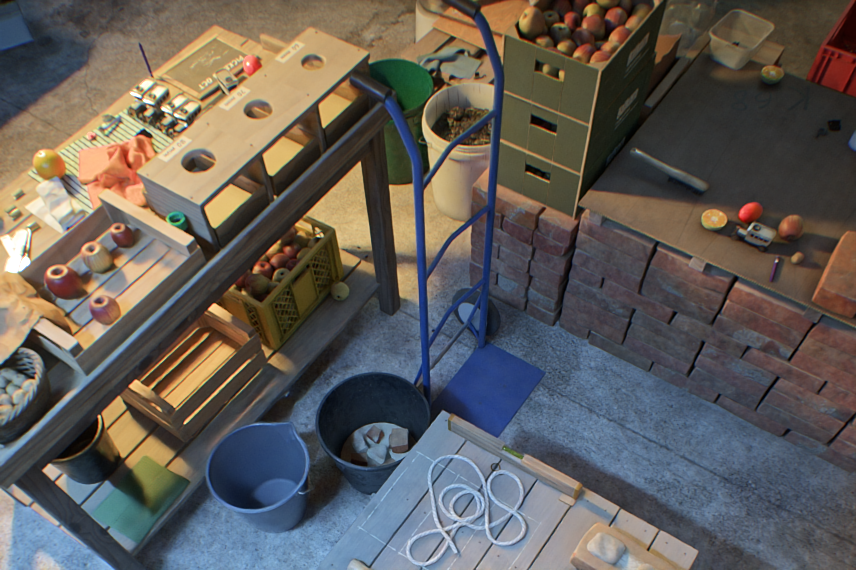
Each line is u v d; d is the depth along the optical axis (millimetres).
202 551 2303
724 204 2133
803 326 2045
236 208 1810
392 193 2981
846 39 2615
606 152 2209
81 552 2309
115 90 3297
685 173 2141
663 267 2171
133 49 3425
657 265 2178
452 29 2979
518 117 2105
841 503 2334
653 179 2183
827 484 2365
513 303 2689
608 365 2587
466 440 1952
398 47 3396
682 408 2503
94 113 3231
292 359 2438
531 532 1820
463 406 2514
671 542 1801
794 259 2010
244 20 3507
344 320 2506
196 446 2296
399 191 2986
